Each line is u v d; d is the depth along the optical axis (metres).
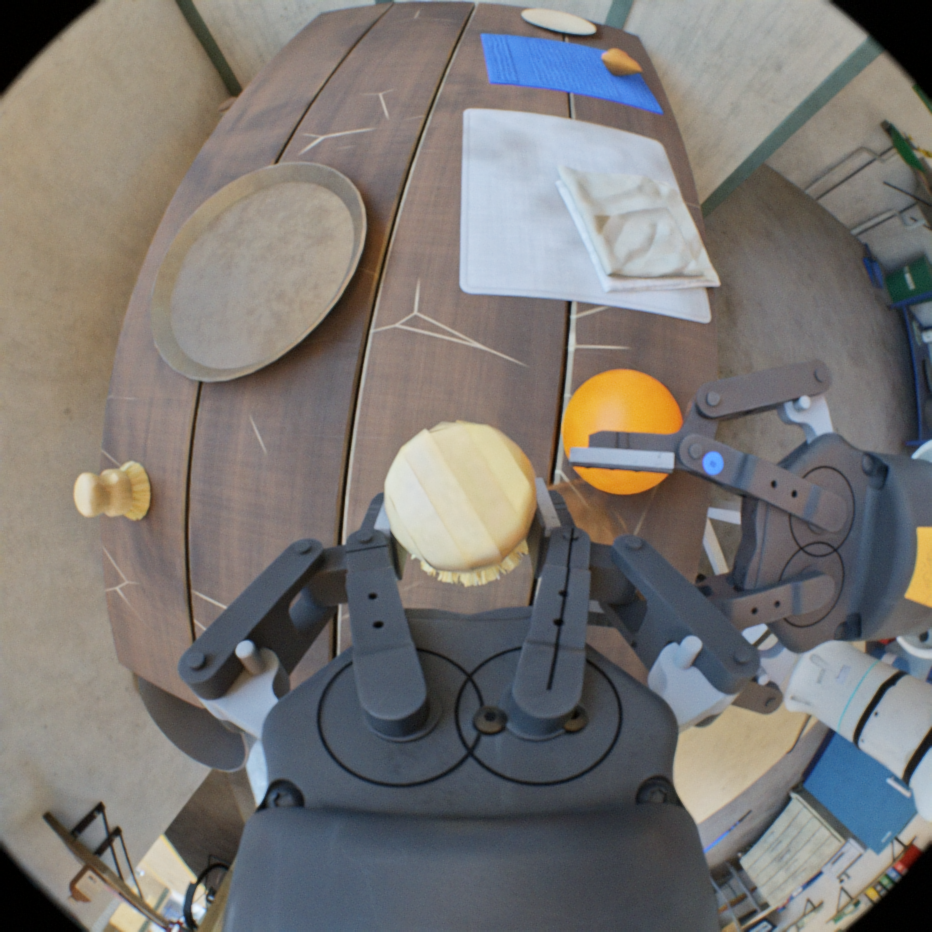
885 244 0.892
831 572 0.081
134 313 0.284
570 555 0.098
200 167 0.279
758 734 0.345
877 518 0.068
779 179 1.034
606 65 0.260
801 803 0.933
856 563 0.075
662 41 0.283
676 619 0.075
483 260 0.290
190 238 0.276
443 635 0.076
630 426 0.231
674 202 0.287
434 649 0.072
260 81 0.275
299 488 0.294
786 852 0.715
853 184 0.707
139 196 0.407
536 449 0.296
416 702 0.052
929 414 0.864
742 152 0.513
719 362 1.045
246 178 0.264
